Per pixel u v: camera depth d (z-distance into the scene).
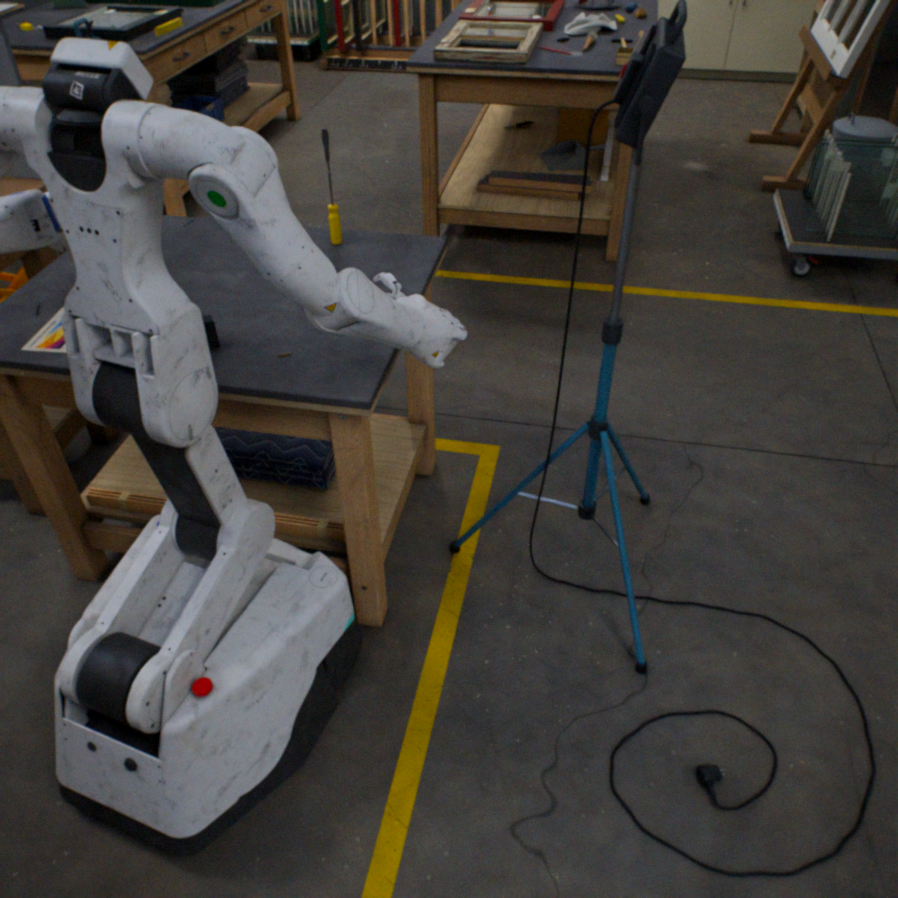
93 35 3.682
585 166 1.566
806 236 3.531
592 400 2.937
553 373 3.076
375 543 1.964
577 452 2.708
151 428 1.357
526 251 3.889
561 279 3.664
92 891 1.640
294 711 1.727
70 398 1.851
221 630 1.678
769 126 5.280
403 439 2.423
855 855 1.680
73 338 1.358
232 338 1.788
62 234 1.578
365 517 1.879
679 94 5.850
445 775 1.825
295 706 1.728
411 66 3.374
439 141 5.119
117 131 1.108
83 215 1.207
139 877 1.660
